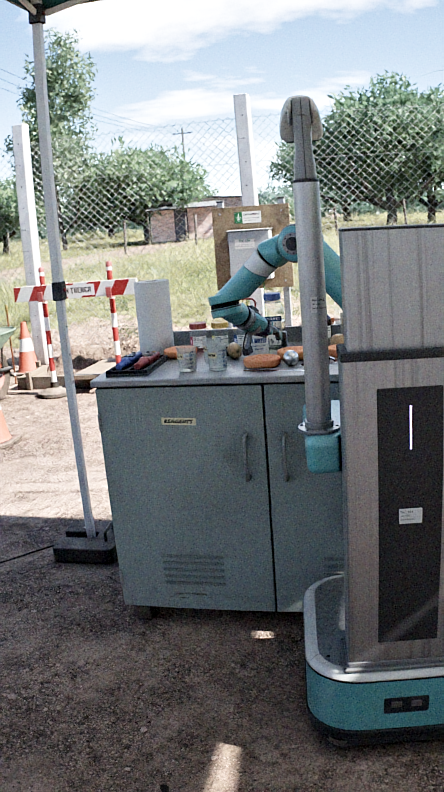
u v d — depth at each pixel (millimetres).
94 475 3489
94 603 2275
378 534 1375
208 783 1447
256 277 1671
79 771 1496
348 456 1341
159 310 2215
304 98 1323
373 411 1317
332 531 1931
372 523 1370
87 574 2478
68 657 1969
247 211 5225
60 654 1985
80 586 2393
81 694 1793
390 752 1495
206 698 1758
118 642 2041
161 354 2245
